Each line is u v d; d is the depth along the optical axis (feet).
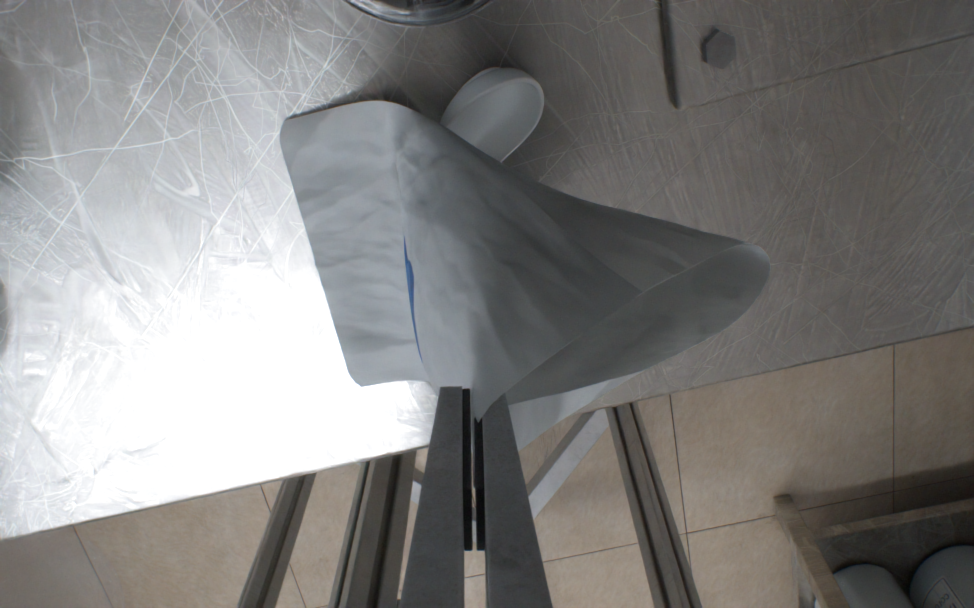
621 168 1.123
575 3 1.038
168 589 5.262
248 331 1.227
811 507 4.965
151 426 1.296
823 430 4.745
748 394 4.652
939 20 1.012
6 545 5.128
